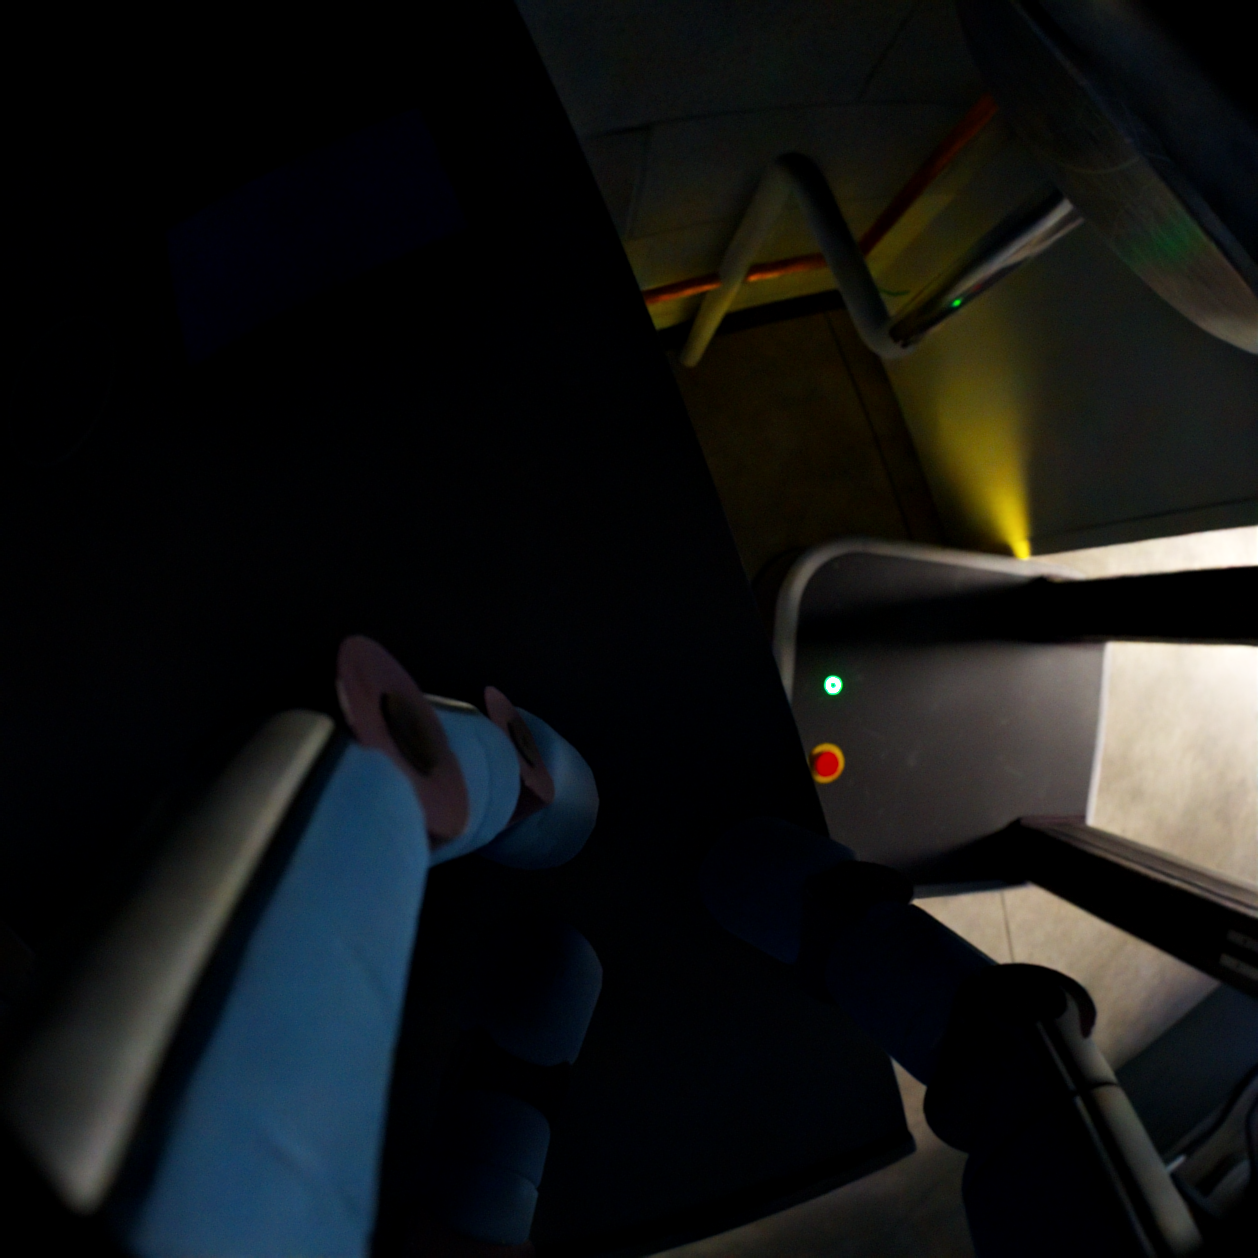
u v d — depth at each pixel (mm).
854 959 85
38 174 176
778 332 1138
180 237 178
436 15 199
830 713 897
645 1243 213
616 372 212
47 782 188
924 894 924
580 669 212
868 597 901
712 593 216
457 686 208
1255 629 539
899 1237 1222
